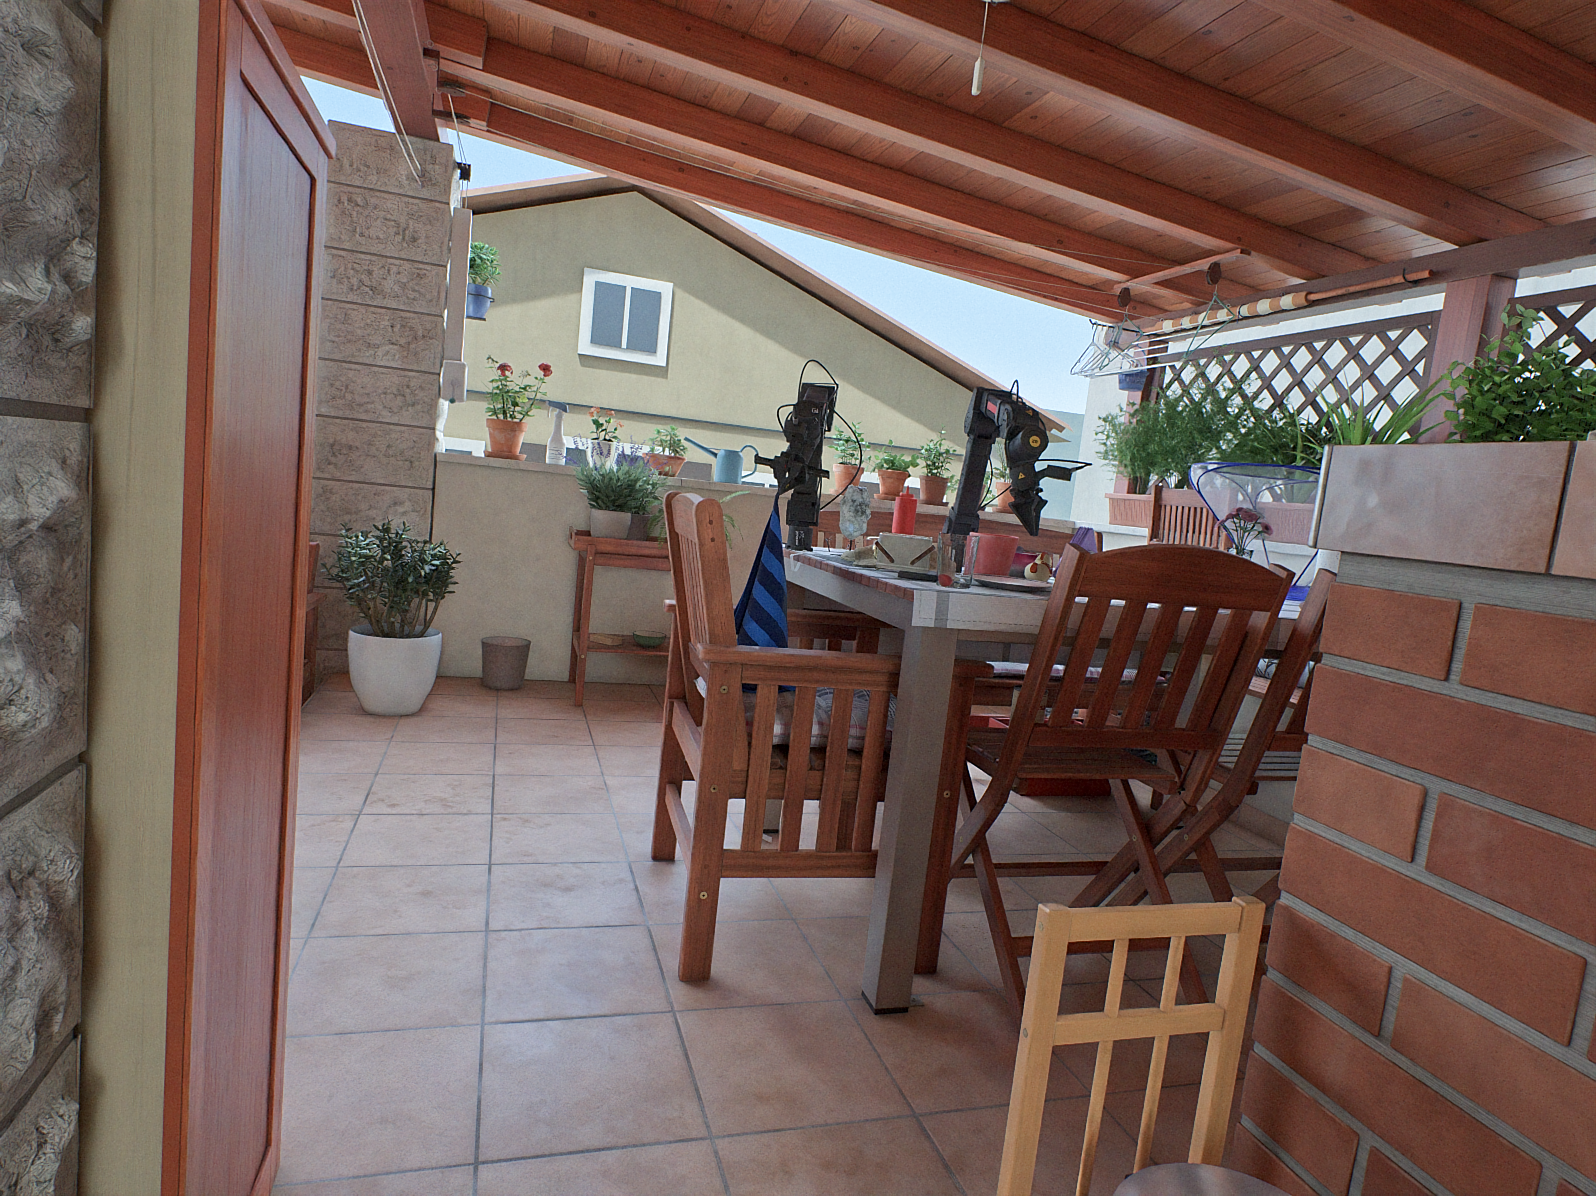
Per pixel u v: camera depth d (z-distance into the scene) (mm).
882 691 1749
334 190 3517
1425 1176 714
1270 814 2923
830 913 2072
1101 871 2128
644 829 2445
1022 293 4609
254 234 801
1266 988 866
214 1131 880
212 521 725
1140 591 1616
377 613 3233
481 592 3888
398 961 1689
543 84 3259
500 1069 1421
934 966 1848
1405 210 2899
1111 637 1700
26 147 537
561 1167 1236
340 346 3592
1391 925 752
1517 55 2146
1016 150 3145
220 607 780
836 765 1747
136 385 691
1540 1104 639
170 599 717
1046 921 779
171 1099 767
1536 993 646
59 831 652
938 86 2933
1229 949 853
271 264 862
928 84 2932
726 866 1717
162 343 692
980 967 1900
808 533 2281
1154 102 2582
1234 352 4041
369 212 3555
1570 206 2920
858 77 2955
